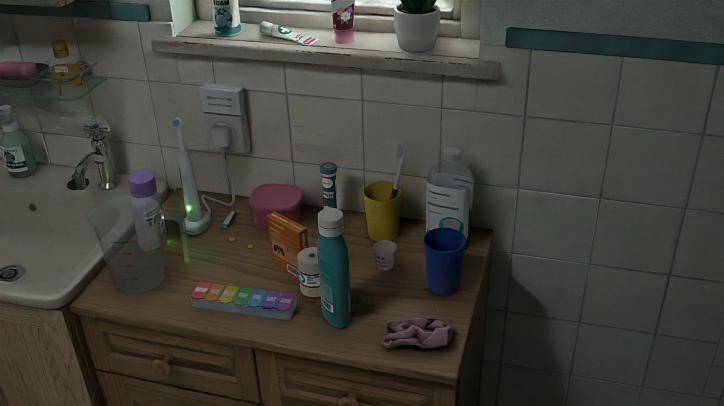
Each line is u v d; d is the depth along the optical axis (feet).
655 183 4.468
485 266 4.680
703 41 3.988
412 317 4.243
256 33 4.865
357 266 4.655
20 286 4.471
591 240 4.796
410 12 4.416
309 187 5.196
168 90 5.098
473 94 4.498
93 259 4.683
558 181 4.643
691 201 4.463
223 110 4.938
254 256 4.773
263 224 4.980
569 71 4.259
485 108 4.523
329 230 3.885
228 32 4.811
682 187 4.432
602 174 4.535
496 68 4.298
